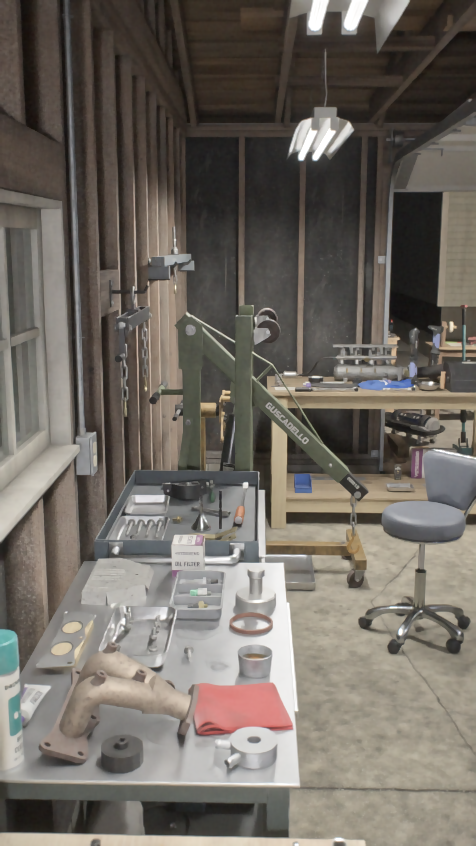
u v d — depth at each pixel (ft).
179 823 7.596
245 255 19.610
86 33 8.293
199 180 19.308
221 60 16.936
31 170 6.186
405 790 9.133
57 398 7.377
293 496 17.555
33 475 6.454
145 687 4.995
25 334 6.675
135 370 11.629
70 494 7.620
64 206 7.258
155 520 8.919
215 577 7.344
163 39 14.526
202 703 5.278
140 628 6.366
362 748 9.896
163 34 14.510
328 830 8.505
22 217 6.505
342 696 11.040
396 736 10.140
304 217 19.123
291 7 5.872
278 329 10.523
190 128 18.808
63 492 7.618
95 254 8.717
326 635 12.773
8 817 6.762
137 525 8.904
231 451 11.791
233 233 19.515
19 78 5.872
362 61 16.913
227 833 7.468
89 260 8.730
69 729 4.865
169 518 8.852
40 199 6.408
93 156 8.525
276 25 12.234
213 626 6.491
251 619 6.614
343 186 19.252
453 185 18.770
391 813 8.762
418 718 10.529
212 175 19.278
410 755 9.762
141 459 13.261
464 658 12.067
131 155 11.070
